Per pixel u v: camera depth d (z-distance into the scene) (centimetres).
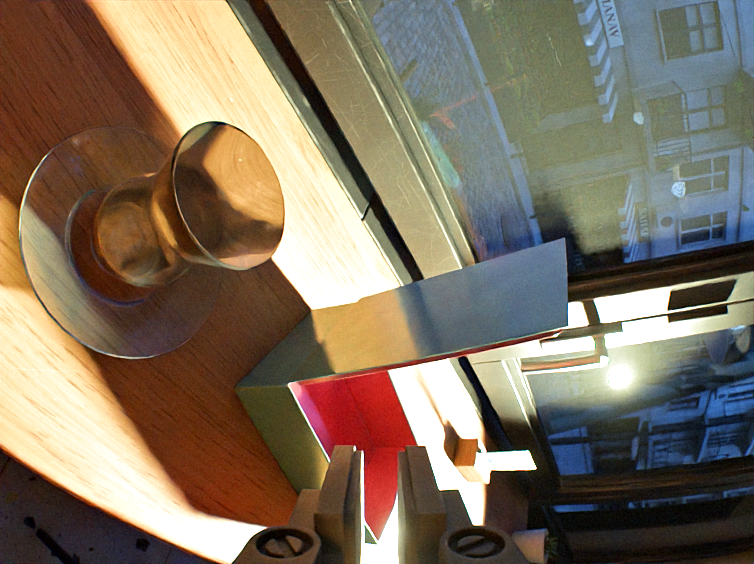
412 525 6.9
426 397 48.7
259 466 25.0
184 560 117.9
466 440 54.4
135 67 20.9
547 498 89.8
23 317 14.5
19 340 14.2
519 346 51.6
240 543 22.2
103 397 17.2
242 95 29.0
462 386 60.6
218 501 21.6
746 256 35.4
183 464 20.3
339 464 9.1
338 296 36.2
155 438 19.2
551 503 91.5
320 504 7.1
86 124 18.0
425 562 6.5
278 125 32.4
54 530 85.0
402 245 49.6
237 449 23.8
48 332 15.4
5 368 13.4
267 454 25.8
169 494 19.1
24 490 81.3
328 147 38.7
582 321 46.1
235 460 23.4
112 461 16.8
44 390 14.8
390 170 37.8
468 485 56.7
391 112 34.7
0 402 12.9
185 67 24.3
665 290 40.0
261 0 32.3
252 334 26.7
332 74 32.2
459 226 42.0
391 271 46.0
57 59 16.5
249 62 30.1
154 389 19.8
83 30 17.7
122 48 20.1
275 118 32.2
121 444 17.5
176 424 20.5
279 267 30.2
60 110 16.7
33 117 15.4
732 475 68.5
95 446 16.3
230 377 24.5
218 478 22.1
